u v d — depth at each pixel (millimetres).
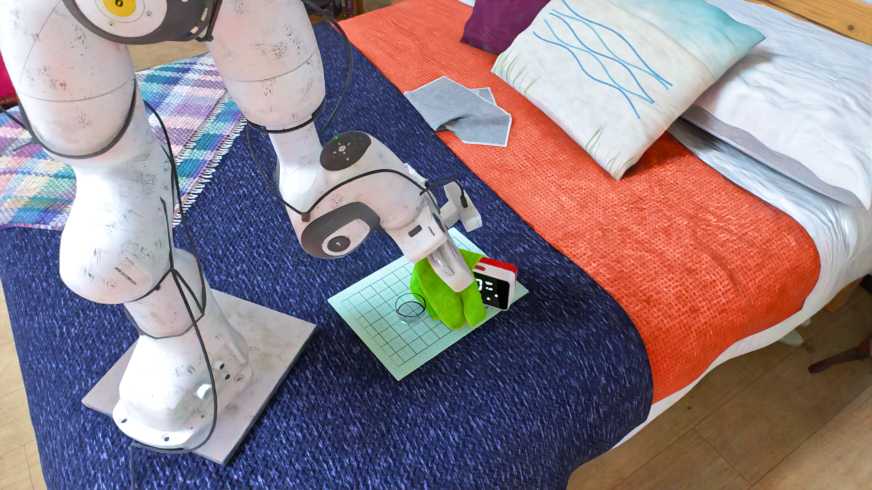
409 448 918
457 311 1052
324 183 783
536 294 1120
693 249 1207
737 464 1551
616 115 1342
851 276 1506
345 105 1546
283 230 1237
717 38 1285
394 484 888
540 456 976
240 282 1142
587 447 1031
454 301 1040
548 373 1009
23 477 1532
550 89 1422
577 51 1398
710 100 1369
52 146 624
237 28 580
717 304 1148
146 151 698
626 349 1049
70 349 1043
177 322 846
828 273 1330
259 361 1002
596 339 1053
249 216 1266
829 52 1345
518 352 1034
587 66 1382
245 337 1035
